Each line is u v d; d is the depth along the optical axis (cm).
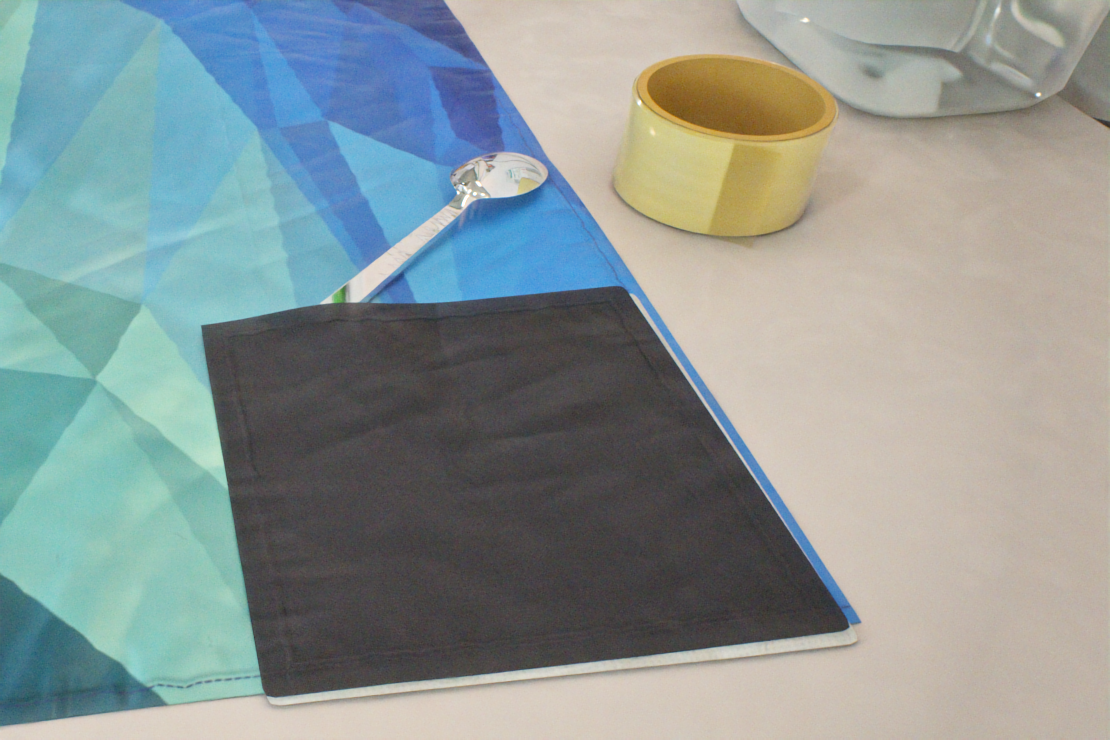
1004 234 50.6
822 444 40.7
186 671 33.8
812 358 44.4
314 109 61.0
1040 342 44.8
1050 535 37.2
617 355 44.3
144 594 36.1
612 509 38.2
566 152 57.0
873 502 38.6
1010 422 41.4
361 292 47.3
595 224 51.8
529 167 53.1
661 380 43.1
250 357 44.7
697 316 46.6
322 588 35.8
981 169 54.8
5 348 45.9
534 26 68.4
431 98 61.6
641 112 50.6
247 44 67.2
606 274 48.8
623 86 62.2
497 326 45.9
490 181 51.6
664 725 32.3
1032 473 39.4
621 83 62.5
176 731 32.4
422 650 34.0
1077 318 45.9
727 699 32.9
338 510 38.3
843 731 32.0
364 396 42.8
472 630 34.5
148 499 39.3
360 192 54.5
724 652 33.9
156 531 38.1
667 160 49.9
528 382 43.2
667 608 35.0
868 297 47.3
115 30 69.3
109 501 39.2
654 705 32.8
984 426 41.2
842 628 34.3
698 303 47.2
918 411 41.9
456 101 61.3
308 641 34.3
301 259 50.3
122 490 39.6
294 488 39.2
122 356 45.3
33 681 33.7
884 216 51.9
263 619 34.9
